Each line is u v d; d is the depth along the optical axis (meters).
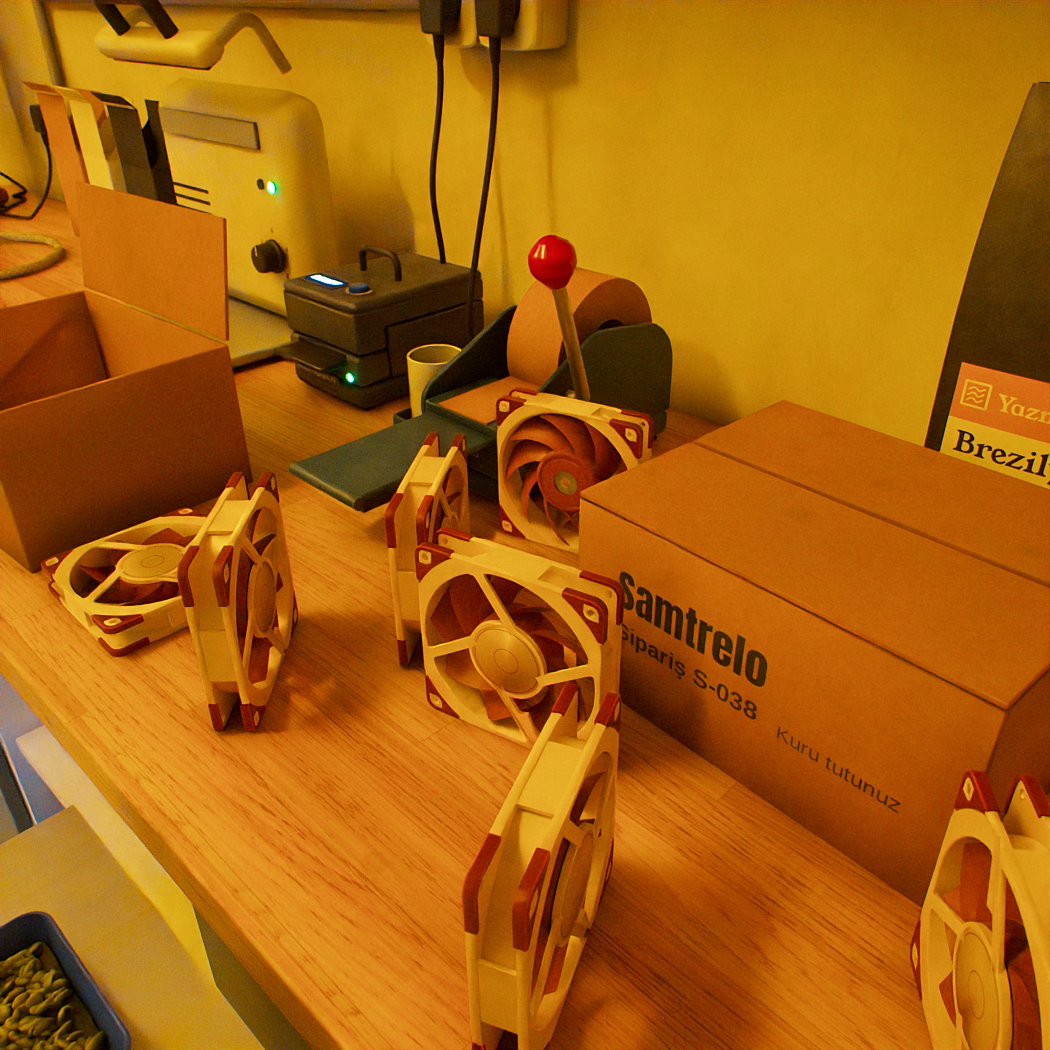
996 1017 0.331
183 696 0.591
